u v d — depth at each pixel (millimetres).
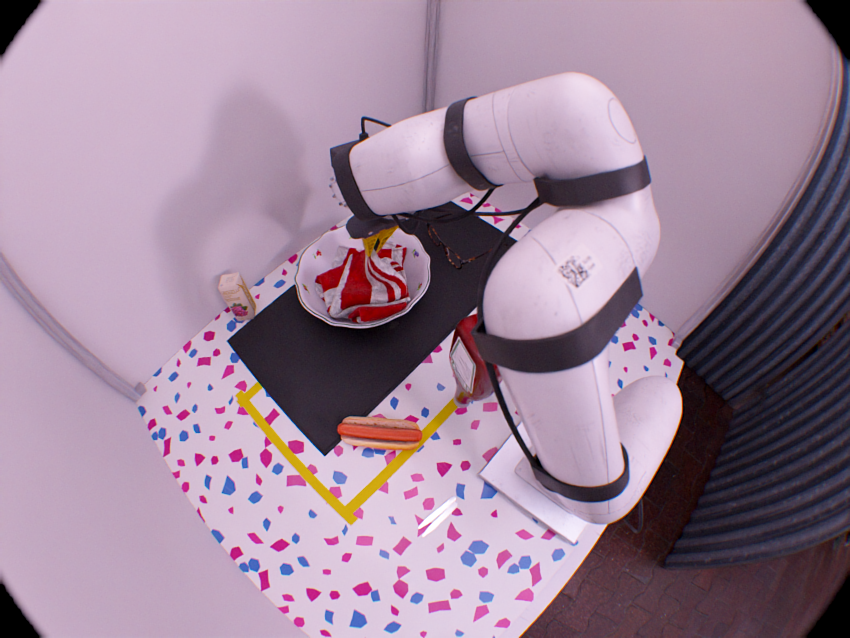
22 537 62
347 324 584
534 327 179
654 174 507
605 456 201
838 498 236
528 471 511
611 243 187
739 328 1084
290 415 565
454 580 435
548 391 191
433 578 436
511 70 561
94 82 204
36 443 164
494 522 486
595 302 174
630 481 234
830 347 627
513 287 184
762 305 936
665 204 528
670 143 444
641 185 191
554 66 497
